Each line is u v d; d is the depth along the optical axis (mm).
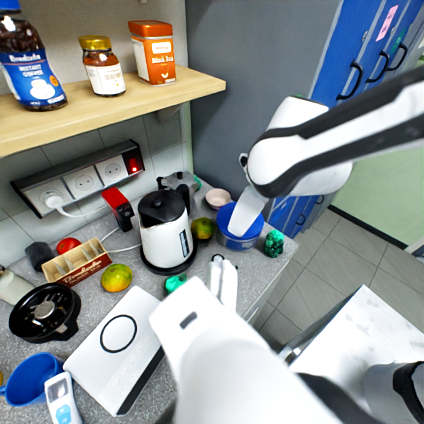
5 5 307
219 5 547
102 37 424
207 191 913
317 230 2016
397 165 1620
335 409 122
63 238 709
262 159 289
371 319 609
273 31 494
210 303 211
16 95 377
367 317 612
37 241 657
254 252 718
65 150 581
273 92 568
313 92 524
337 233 2003
